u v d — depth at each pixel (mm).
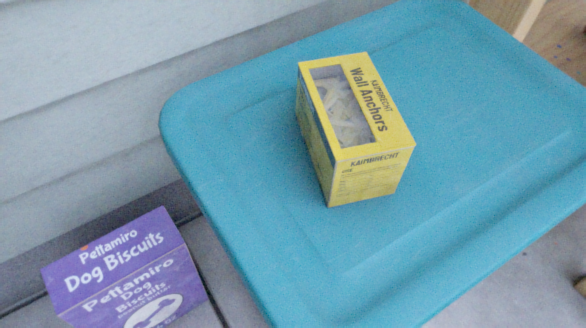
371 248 339
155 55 477
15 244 570
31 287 656
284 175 377
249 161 387
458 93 443
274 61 457
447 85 449
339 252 336
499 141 407
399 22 513
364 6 628
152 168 619
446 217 361
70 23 406
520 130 416
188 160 378
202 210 367
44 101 440
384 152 310
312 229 347
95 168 563
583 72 687
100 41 433
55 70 426
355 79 350
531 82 460
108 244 496
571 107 441
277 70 454
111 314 518
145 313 573
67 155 512
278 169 381
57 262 482
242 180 376
